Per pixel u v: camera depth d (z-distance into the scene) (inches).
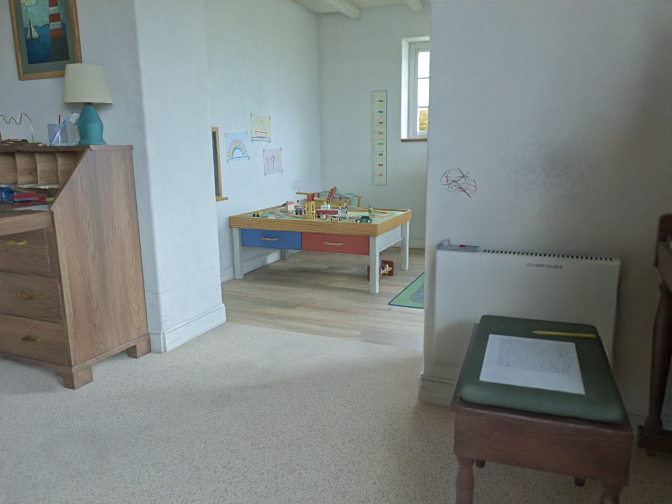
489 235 74.47
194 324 111.32
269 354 102.46
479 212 74.43
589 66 65.62
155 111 97.74
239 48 156.67
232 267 159.95
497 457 44.07
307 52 195.52
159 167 99.67
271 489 62.43
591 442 41.20
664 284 63.32
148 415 79.96
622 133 65.54
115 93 97.05
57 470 66.70
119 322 96.86
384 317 123.13
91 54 97.62
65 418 79.44
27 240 86.66
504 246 73.92
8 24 104.78
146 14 94.13
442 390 81.14
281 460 68.11
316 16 200.11
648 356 69.10
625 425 40.88
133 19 92.30
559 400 42.01
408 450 69.91
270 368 96.06
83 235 88.39
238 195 161.34
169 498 61.10
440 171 75.57
